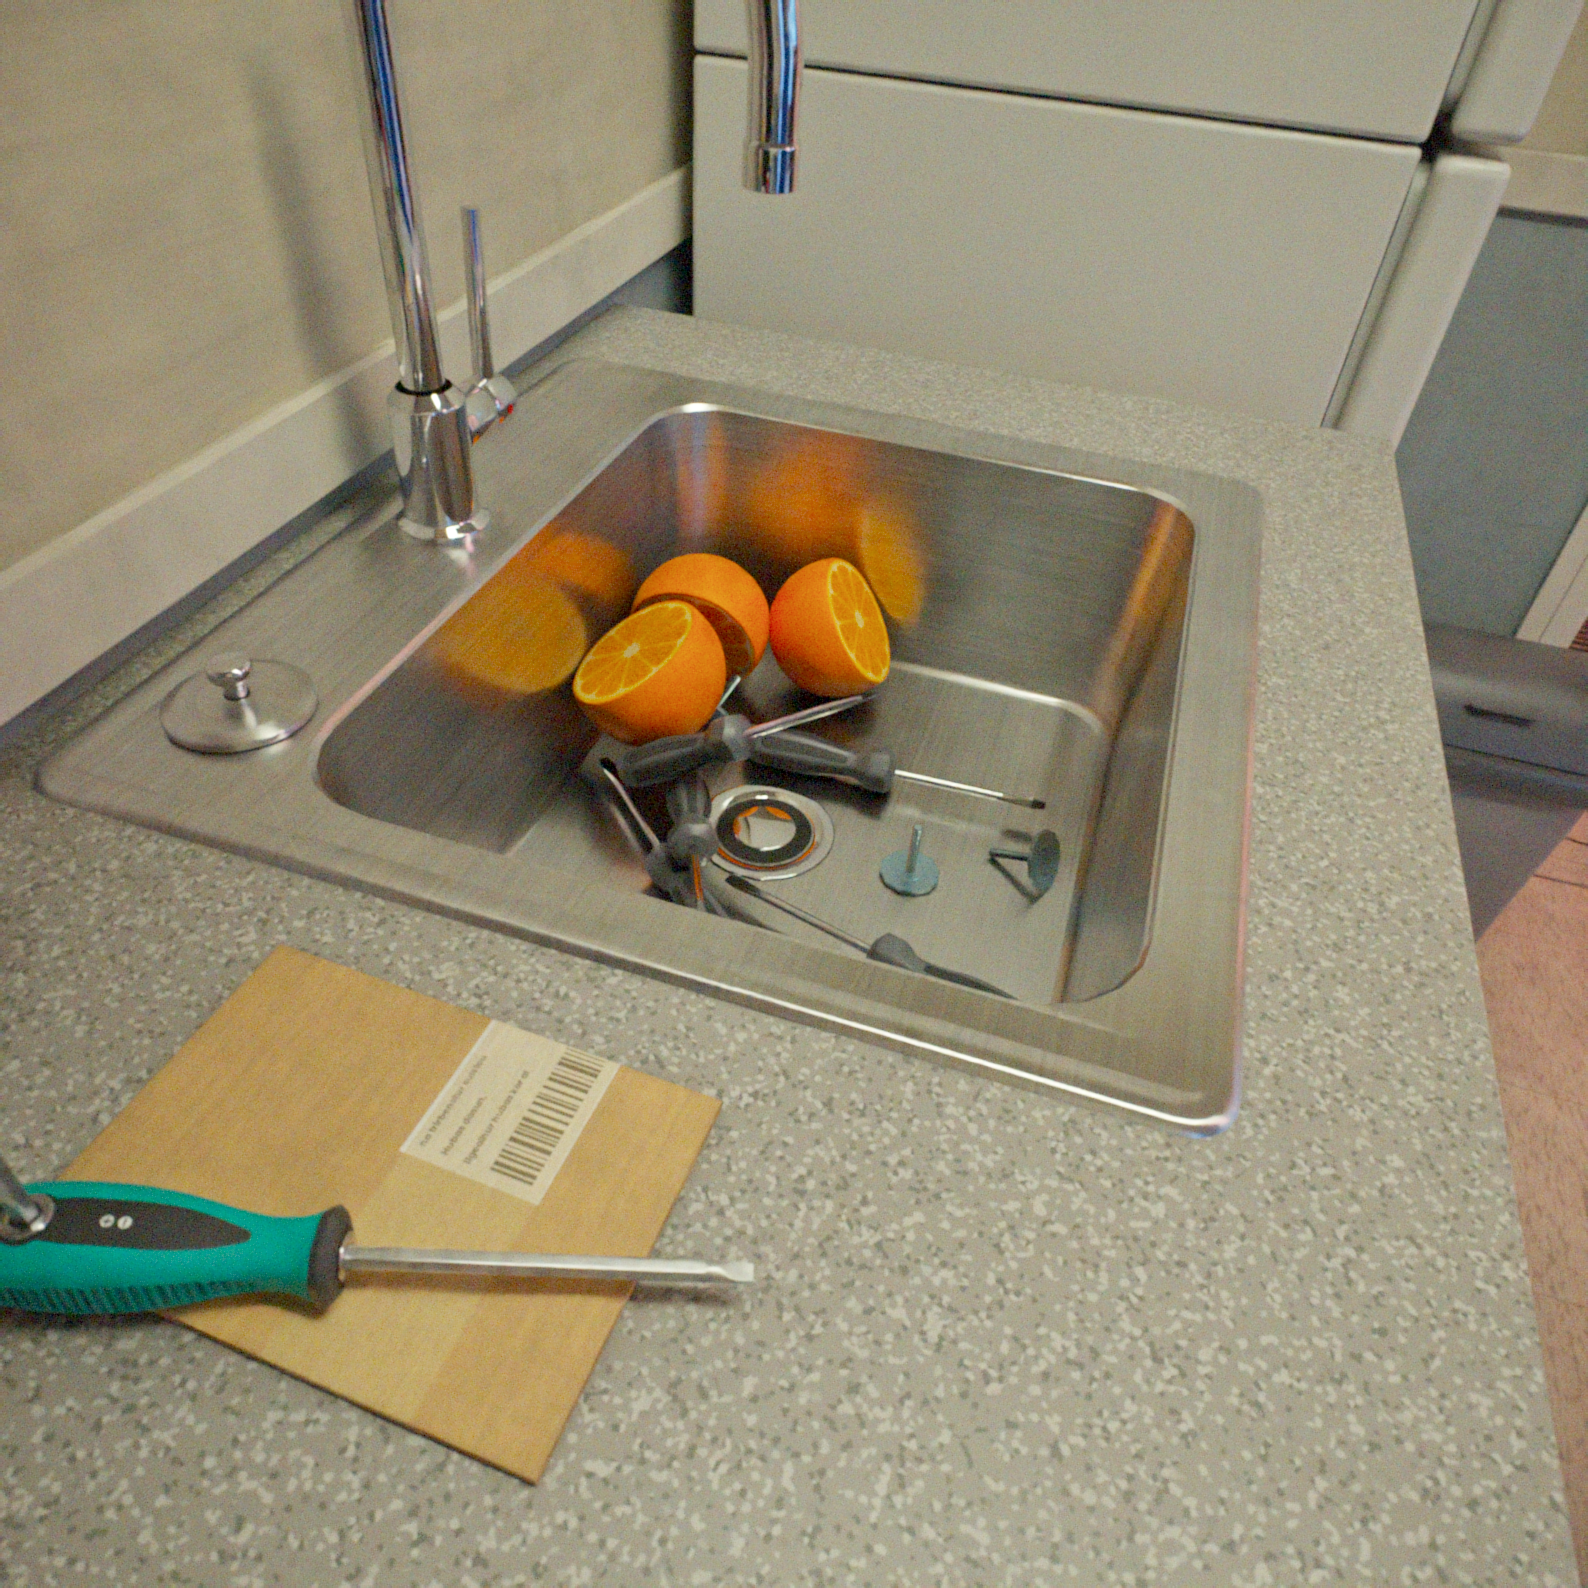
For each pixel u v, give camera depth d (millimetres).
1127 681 825
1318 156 850
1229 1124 404
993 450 801
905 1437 323
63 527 517
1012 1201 378
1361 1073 425
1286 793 543
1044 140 898
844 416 829
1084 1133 399
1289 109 838
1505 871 1526
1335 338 920
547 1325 336
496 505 702
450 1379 323
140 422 543
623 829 747
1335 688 611
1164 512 770
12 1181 308
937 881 724
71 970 426
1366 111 825
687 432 837
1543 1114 1523
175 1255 319
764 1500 309
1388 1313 357
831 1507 308
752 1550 300
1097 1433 326
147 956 433
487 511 683
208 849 476
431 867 472
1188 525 750
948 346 1017
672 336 932
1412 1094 419
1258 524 738
